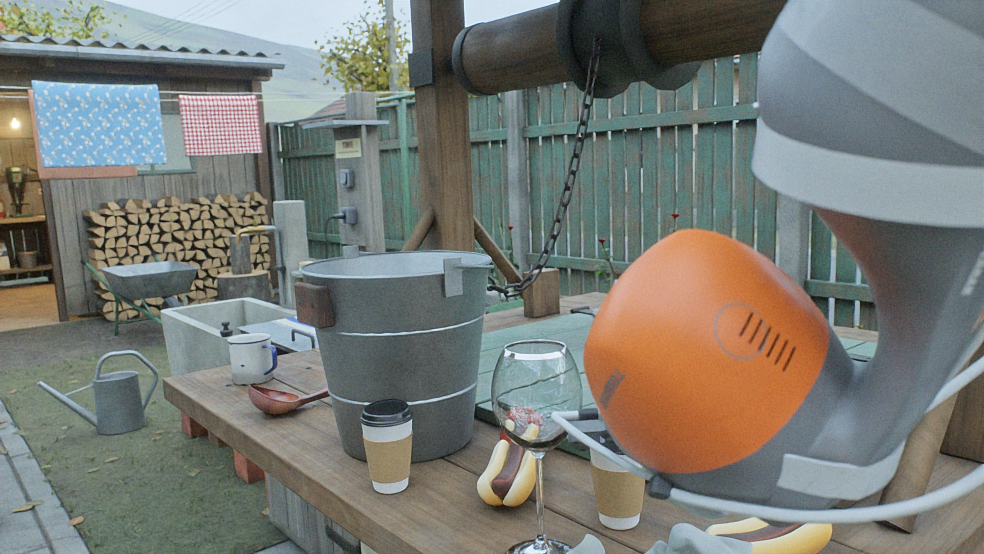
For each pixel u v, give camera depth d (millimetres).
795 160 308
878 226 299
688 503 397
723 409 353
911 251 300
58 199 6587
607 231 4370
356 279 942
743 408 354
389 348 969
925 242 295
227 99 4435
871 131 280
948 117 266
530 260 4868
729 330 351
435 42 1734
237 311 3781
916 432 817
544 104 4636
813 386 365
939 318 314
